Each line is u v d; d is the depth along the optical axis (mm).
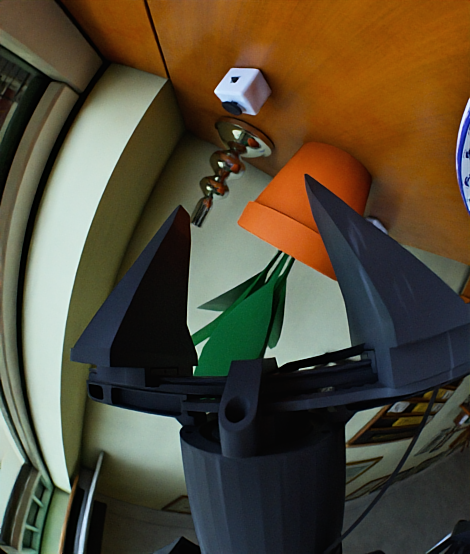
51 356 298
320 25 74
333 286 621
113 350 61
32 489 253
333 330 664
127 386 81
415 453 1432
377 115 129
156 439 711
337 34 75
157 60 176
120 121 230
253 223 235
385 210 301
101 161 240
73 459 531
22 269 254
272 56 122
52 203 241
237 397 54
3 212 185
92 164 239
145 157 332
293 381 67
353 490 1410
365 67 90
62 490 496
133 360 69
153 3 81
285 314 621
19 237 226
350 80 110
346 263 70
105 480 820
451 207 165
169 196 498
